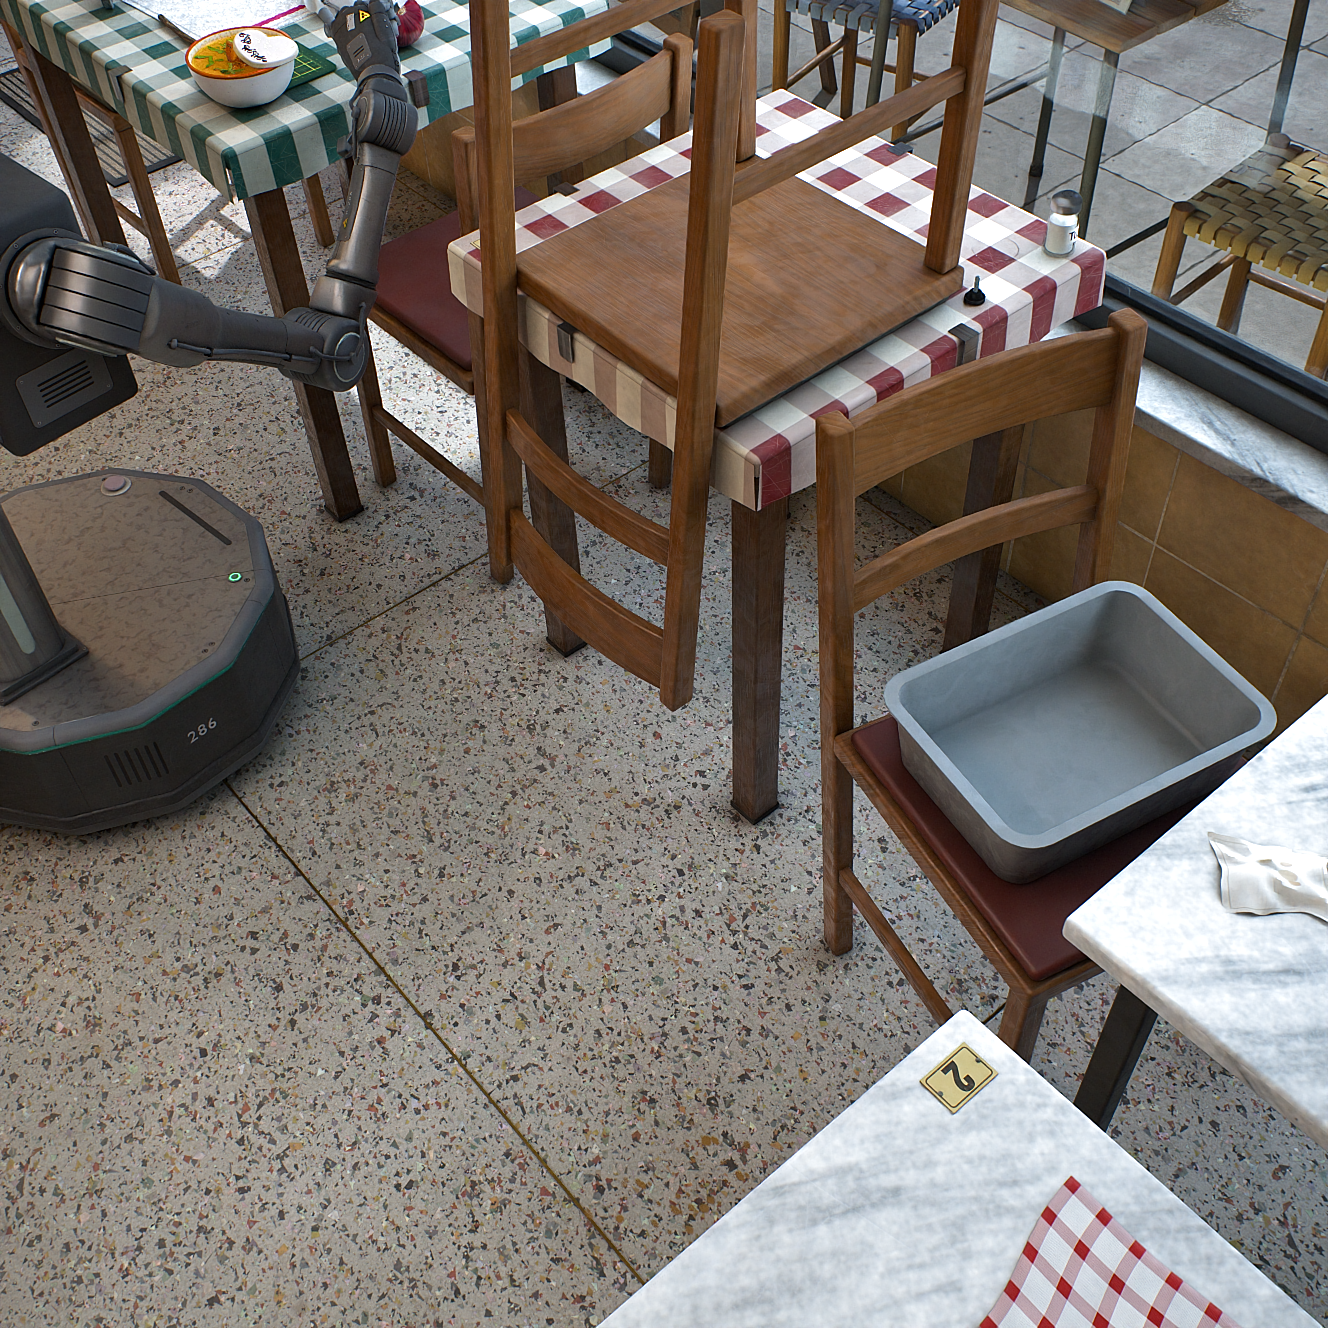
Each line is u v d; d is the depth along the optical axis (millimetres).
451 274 1997
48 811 2192
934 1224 1081
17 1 2508
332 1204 1887
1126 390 1667
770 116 2158
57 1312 1812
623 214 1905
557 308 1804
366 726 2412
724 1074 1984
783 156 1499
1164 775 1574
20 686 2133
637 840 2242
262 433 2924
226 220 3447
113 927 2174
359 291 2130
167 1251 1856
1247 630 2225
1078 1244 1066
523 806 2293
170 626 2215
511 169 1739
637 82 2066
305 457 2870
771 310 1754
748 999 2057
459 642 2529
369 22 2157
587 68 2795
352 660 2510
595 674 2469
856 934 2120
